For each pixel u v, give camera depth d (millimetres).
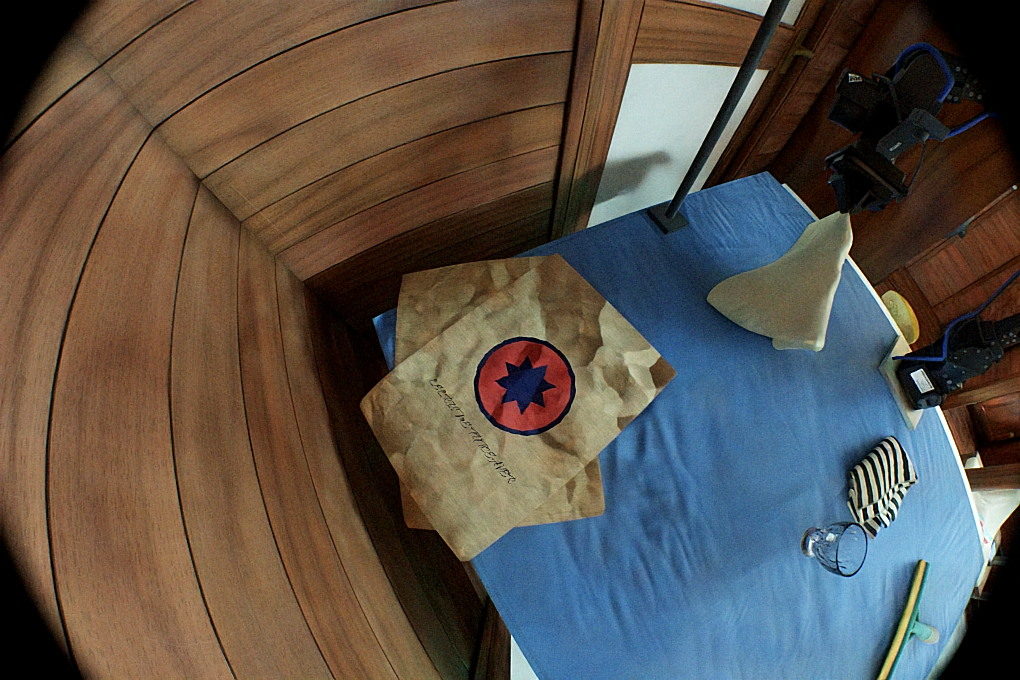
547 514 330
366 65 263
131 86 132
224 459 193
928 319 1250
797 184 830
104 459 92
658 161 714
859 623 222
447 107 361
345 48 235
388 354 408
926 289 1302
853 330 410
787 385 378
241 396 247
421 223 539
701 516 320
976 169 256
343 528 311
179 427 160
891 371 363
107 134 119
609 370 394
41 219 70
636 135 598
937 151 339
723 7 325
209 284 248
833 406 361
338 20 205
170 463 140
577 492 339
